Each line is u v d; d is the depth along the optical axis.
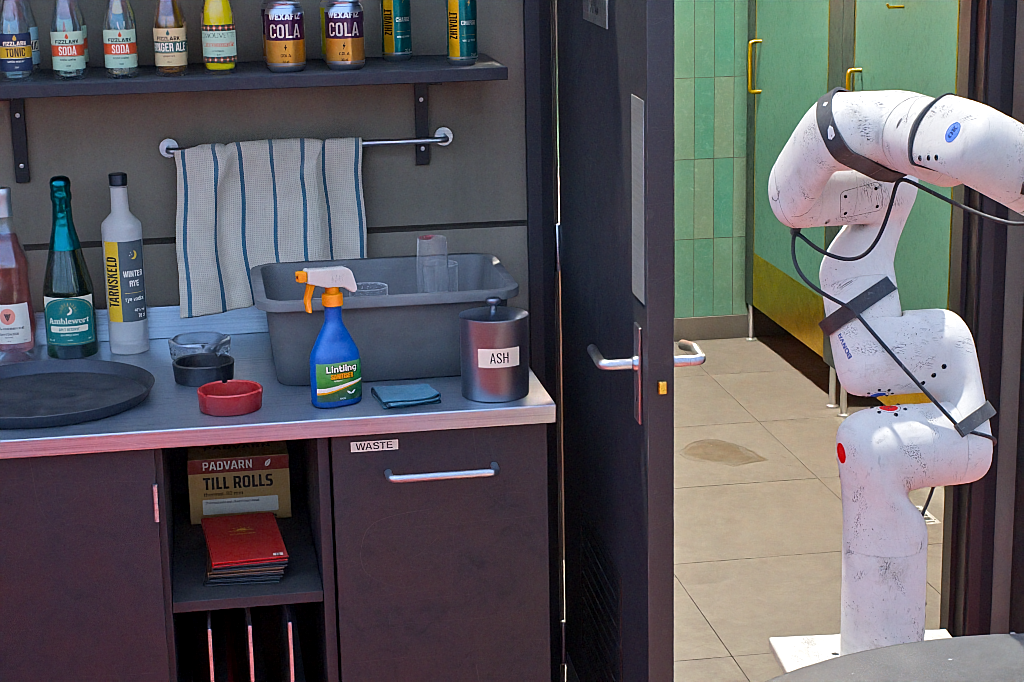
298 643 3.398
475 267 3.460
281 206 3.438
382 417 2.989
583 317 3.377
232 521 3.303
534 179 3.562
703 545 5.047
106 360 3.366
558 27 3.494
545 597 3.126
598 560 3.347
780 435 6.004
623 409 3.028
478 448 3.048
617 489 3.120
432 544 3.073
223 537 3.224
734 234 7.152
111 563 2.993
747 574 4.835
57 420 2.956
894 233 2.170
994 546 3.912
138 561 2.999
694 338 7.219
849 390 2.159
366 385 3.167
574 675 3.694
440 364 3.196
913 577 2.143
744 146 7.080
